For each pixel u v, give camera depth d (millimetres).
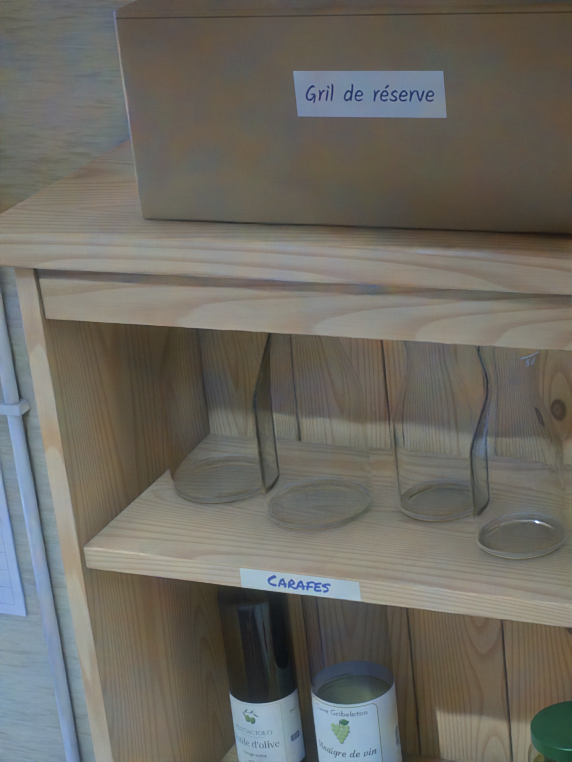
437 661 1915
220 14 1470
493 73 1397
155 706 1861
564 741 1711
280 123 1484
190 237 1515
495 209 1437
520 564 1600
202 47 1487
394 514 1710
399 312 1491
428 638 1908
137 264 1540
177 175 1540
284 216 1514
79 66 1843
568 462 1769
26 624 2147
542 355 1738
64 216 1604
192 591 1915
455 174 1439
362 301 1501
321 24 1438
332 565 1633
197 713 1943
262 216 1522
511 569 1593
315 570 1628
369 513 1717
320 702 1851
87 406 1709
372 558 1637
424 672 1926
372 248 1448
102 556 1712
